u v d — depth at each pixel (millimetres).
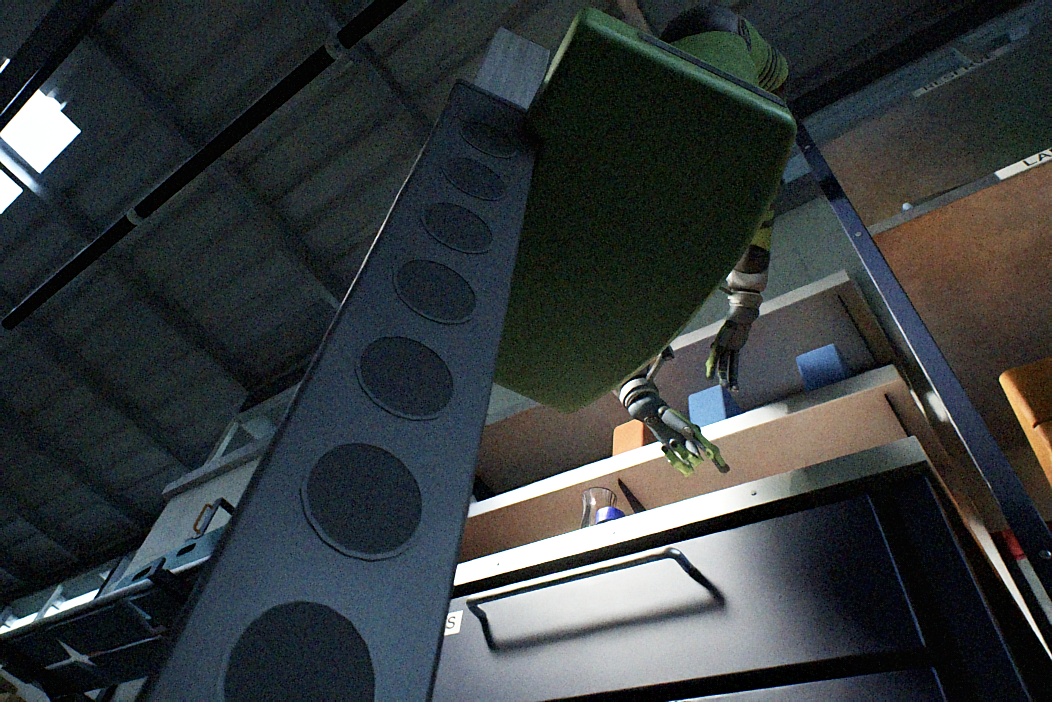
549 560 1042
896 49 2707
